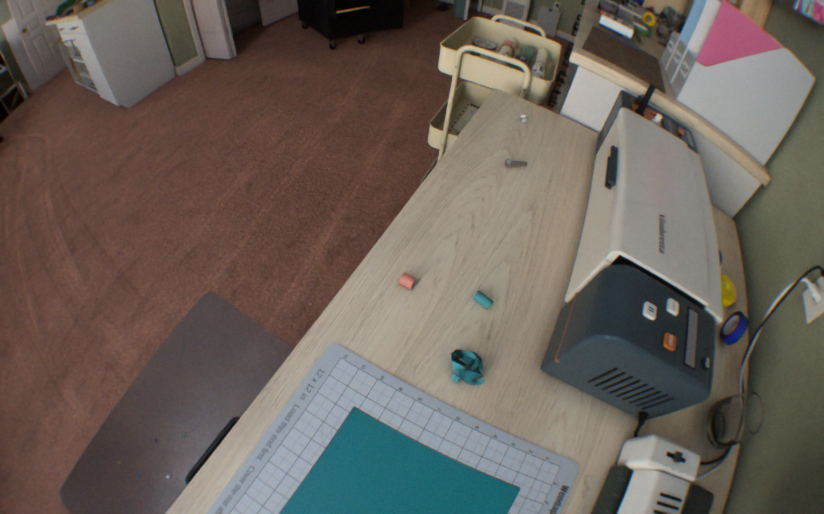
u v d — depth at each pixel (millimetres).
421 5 3269
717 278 282
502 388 369
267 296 1247
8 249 1351
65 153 1860
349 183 1581
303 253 1359
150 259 1334
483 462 318
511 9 2820
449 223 513
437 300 440
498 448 326
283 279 1290
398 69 2250
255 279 1288
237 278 1290
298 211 1484
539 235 500
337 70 2241
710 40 387
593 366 302
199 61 2430
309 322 1191
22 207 1557
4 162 1924
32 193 1631
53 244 1377
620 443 310
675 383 235
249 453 324
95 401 949
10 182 1734
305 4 2447
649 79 562
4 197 1635
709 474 243
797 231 288
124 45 1800
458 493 299
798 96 255
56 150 1901
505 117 683
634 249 304
